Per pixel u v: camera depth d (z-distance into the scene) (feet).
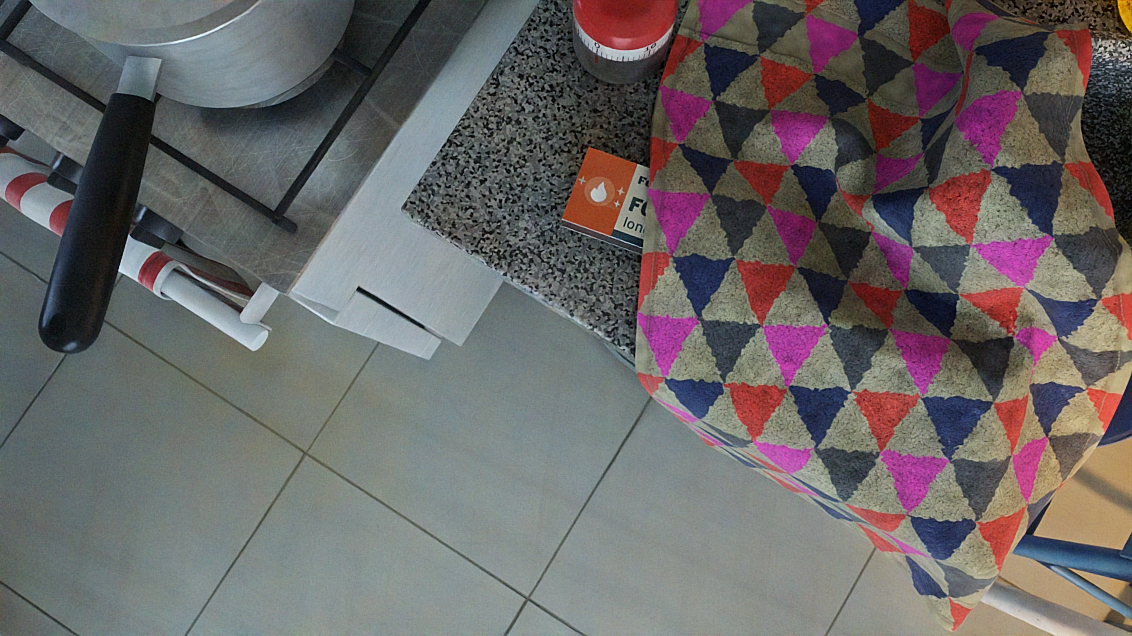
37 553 4.355
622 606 4.306
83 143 1.837
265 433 4.432
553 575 4.329
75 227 1.365
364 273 2.179
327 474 4.403
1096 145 1.517
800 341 1.501
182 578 4.335
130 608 4.316
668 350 1.563
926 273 1.508
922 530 1.523
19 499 4.393
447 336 3.710
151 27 1.402
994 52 1.365
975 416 1.451
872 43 1.655
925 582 1.696
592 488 4.386
